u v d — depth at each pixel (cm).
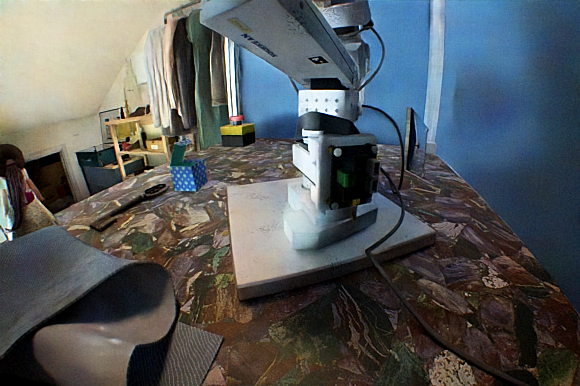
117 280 13.6
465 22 29.3
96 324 8.4
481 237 18.6
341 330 11.4
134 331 9.1
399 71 50.2
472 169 30.6
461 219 22.0
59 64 109.4
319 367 9.4
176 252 17.7
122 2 104.8
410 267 15.9
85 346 6.1
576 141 10.7
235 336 11.0
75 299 7.8
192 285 14.4
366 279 15.1
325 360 9.8
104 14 103.2
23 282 9.9
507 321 10.0
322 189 14.8
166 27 94.3
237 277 13.4
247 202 23.3
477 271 14.6
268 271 14.0
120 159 172.3
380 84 53.0
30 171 181.5
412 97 51.8
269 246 16.5
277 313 12.6
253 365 9.5
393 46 48.0
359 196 15.1
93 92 169.4
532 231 15.7
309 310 12.8
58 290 9.2
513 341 8.7
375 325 11.6
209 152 52.3
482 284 13.3
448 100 41.8
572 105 10.8
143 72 156.0
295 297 13.8
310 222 16.8
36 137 142.3
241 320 12.0
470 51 29.2
